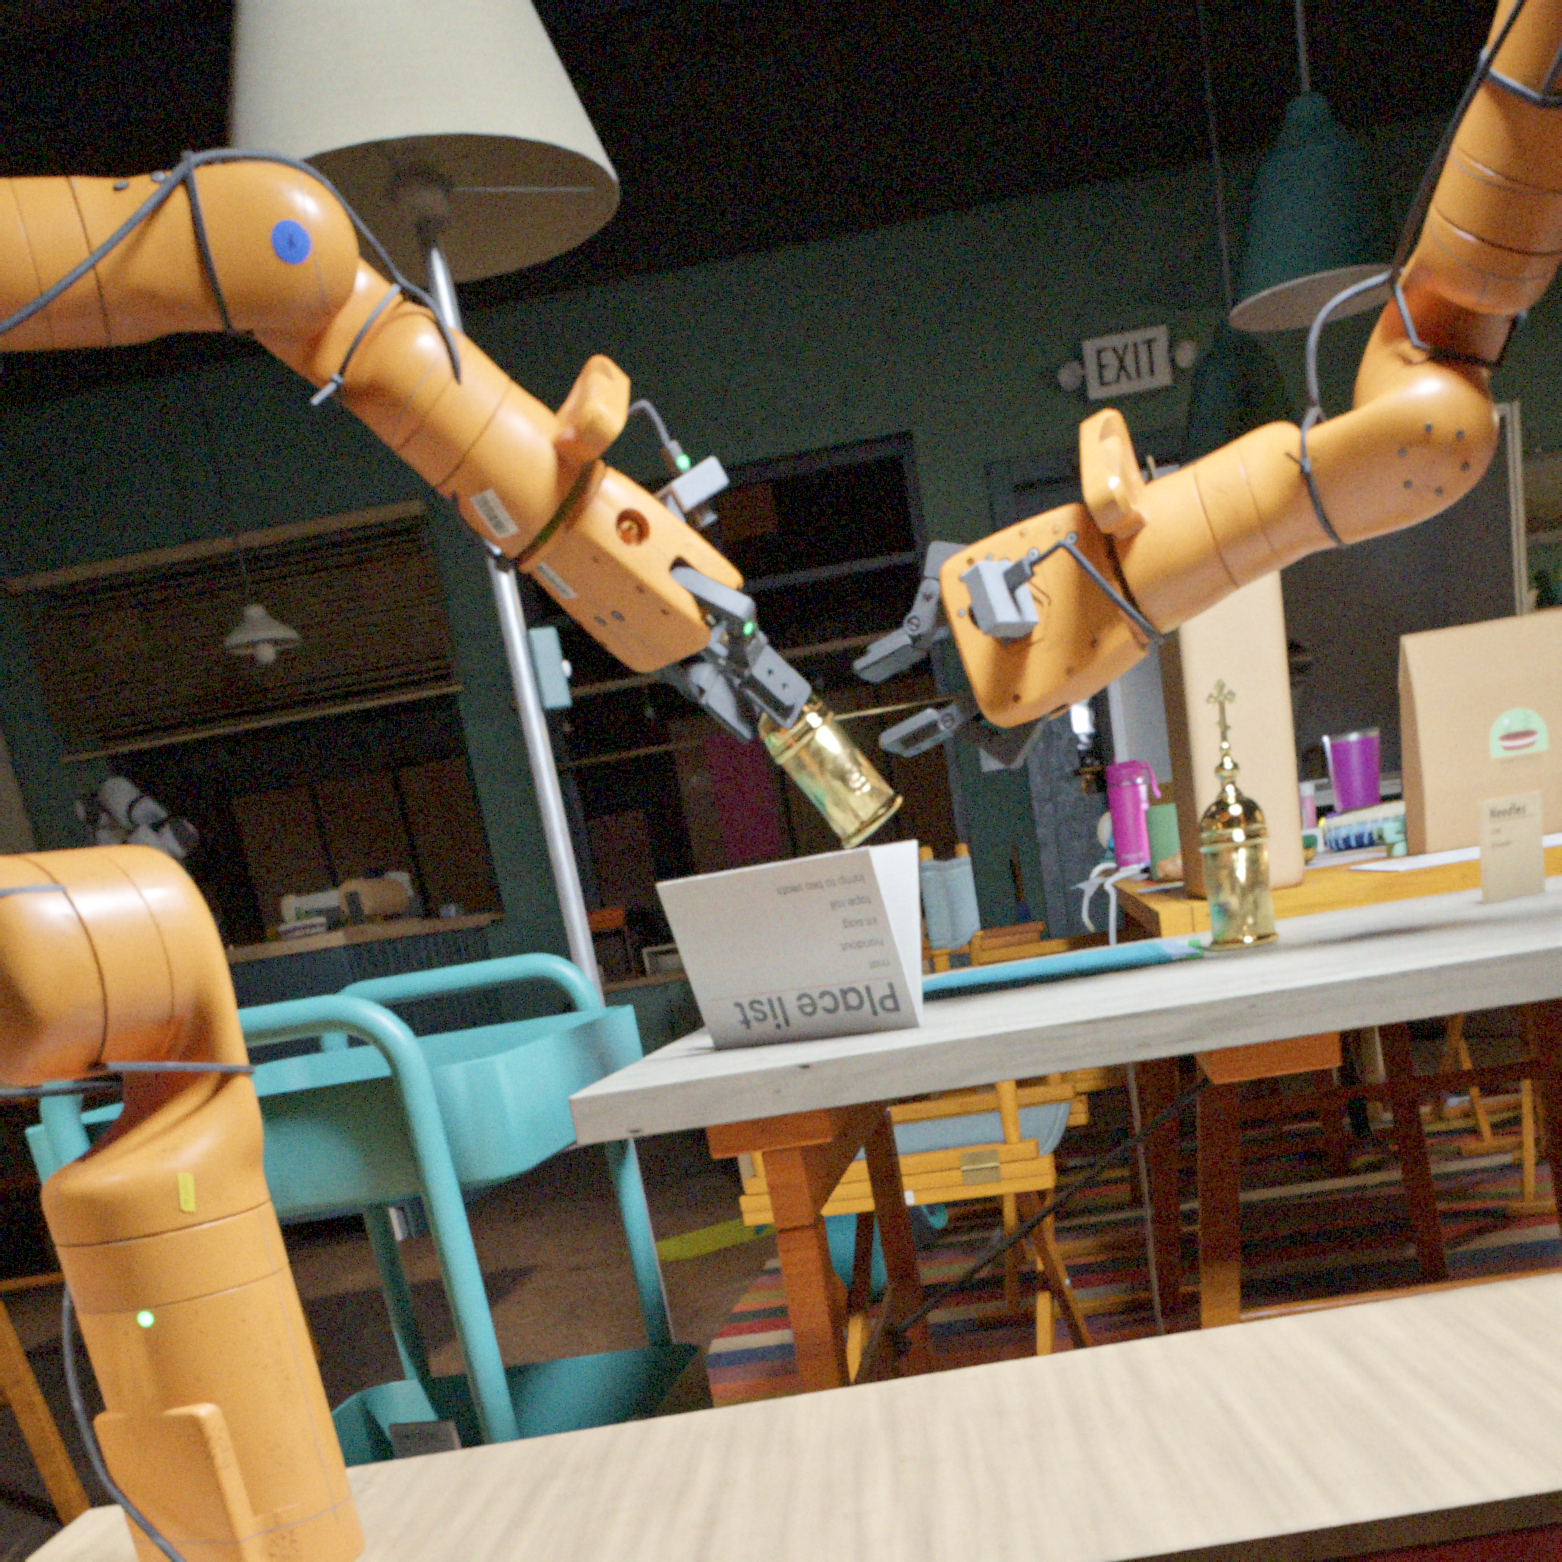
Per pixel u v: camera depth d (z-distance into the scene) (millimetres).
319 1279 4971
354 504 6663
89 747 6964
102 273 859
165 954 738
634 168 5437
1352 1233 3546
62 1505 2975
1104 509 952
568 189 1568
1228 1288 2047
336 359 953
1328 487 946
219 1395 776
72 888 715
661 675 1111
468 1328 1078
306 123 1373
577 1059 1229
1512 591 5481
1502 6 810
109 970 720
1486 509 5655
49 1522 3035
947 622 1061
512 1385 1535
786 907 1015
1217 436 3574
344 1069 1454
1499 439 5407
